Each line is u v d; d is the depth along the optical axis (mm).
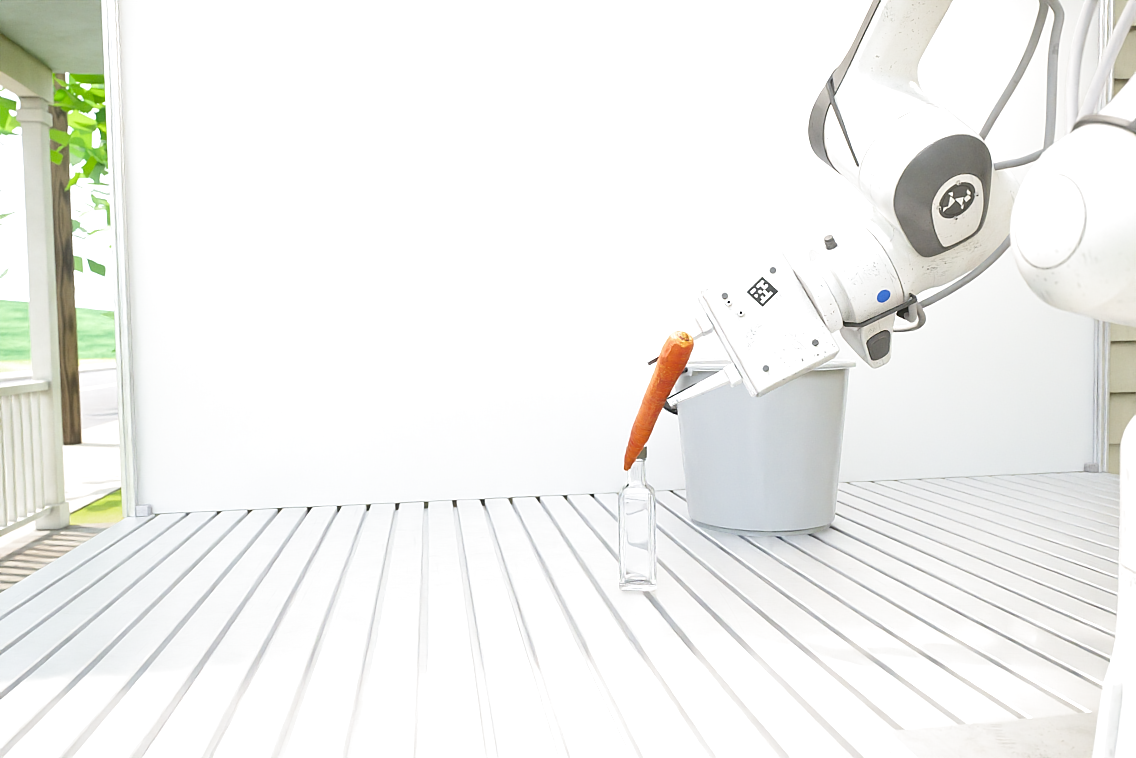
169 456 1448
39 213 4982
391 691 710
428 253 1500
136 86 1414
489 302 1521
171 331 1440
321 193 1468
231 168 1443
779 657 770
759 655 780
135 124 1417
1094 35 1682
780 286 798
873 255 763
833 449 1238
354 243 1480
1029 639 804
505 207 1518
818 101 783
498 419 1533
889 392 1648
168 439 1447
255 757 602
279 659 785
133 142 1417
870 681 715
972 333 1670
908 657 765
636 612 900
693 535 1235
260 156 1449
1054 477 1658
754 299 800
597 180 1541
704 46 1561
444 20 1487
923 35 733
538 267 1531
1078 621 862
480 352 1522
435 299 1506
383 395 1499
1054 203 436
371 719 659
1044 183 446
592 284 1548
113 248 1401
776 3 1578
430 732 636
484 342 1522
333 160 1468
